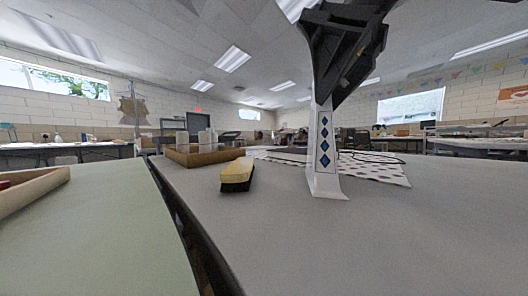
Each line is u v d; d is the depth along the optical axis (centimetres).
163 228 12.6
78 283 9.4
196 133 617.8
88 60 394.6
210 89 552.2
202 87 529.5
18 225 16.6
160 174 31.7
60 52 376.2
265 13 225.5
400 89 554.1
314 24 16.7
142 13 241.0
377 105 601.9
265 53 321.0
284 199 16.6
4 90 361.2
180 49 313.7
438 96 507.0
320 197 17.0
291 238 10.5
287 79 465.5
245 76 436.7
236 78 450.7
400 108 560.6
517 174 30.9
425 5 248.9
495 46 402.7
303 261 8.8
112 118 439.0
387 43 319.4
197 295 7.5
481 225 14.0
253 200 16.5
